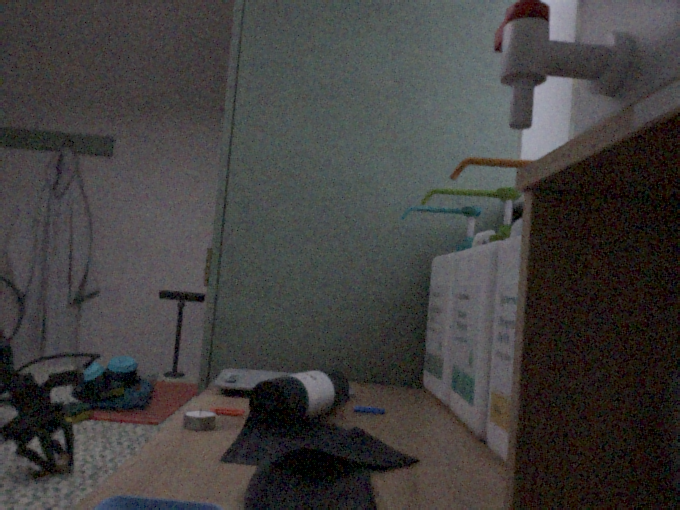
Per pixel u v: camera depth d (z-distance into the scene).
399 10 1.169
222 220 1.134
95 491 0.458
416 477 0.560
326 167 1.146
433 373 0.996
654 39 0.281
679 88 0.248
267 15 1.158
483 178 1.158
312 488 0.492
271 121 1.146
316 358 1.124
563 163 0.366
